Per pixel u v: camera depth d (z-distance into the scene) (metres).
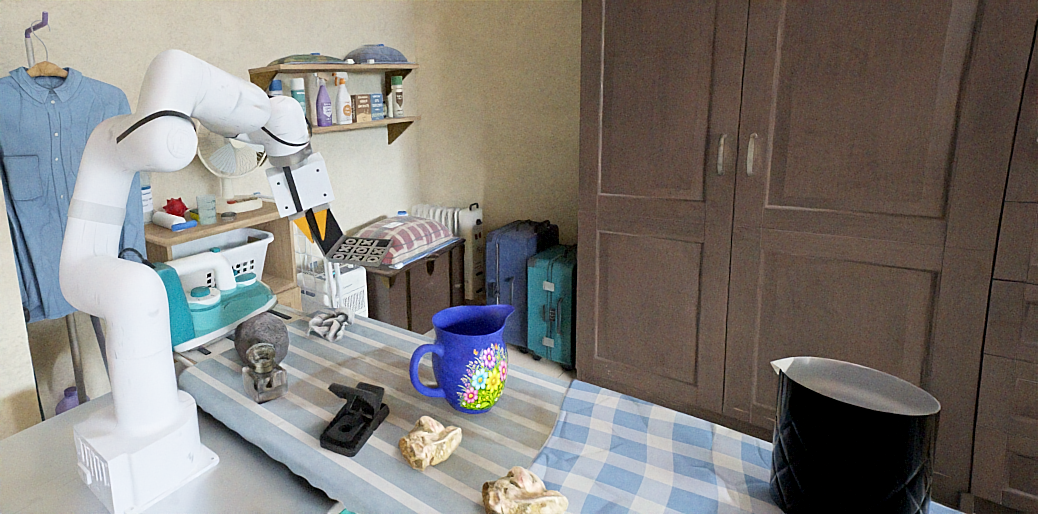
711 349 1.925
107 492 0.620
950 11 1.445
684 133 1.876
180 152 0.663
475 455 0.617
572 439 0.633
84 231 0.710
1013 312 1.460
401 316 2.656
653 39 1.897
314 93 2.791
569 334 2.369
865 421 0.453
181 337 0.938
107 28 2.015
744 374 1.869
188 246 2.245
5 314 1.025
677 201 1.924
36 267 1.526
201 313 0.987
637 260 2.051
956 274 1.509
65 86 1.544
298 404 0.747
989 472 1.542
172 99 0.659
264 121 0.793
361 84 3.042
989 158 1.440
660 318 2.027
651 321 2.051
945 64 1.463
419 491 0.567
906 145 1.527
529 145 2.934
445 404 0.722
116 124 0.695
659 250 1.991
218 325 1.007
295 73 2.689
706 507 0.526
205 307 0.986
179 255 2.212
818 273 1.692
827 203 1.654
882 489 0.458
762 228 1.767
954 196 1.487
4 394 1.034
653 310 2.040
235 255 2.069
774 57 1.679
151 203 2.028
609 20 1.991
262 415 0.726
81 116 1.611
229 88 0.730
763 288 1.798
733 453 0.597
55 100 1.536
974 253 1.482
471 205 3.066
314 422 0.702
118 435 0.648
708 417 2.019
